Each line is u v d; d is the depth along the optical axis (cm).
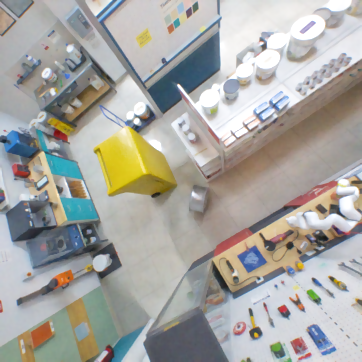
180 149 339.5
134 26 201.9
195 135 197.7
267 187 280.5
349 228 128.3
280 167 279.9
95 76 382.2
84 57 341.1
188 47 262.2
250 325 131.6
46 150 343.0
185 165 330.4
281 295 142.9
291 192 269.0
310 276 143.8
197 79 330.8
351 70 190.8
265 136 247.8
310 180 264.2
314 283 133.3
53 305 247.3
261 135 216.0
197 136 208.9
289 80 184.3
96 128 416.8
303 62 182.8
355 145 254.8
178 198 323.0
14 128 378.7
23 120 414.8
